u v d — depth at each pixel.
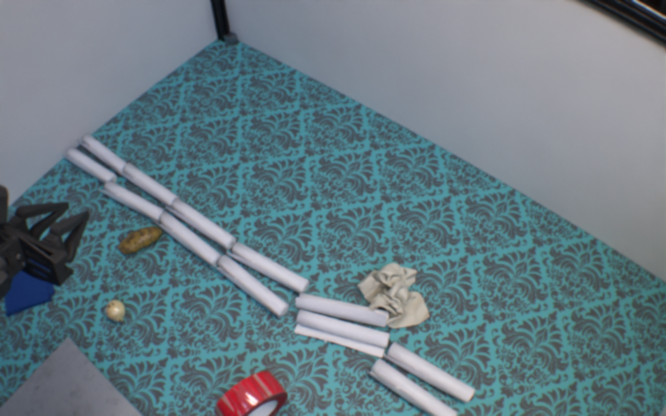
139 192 1.269
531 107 1.058
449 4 1.018
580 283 1.107
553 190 1.168
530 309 1.078
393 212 1.222
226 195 1.258
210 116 1.404
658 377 0.970
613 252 1.147
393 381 0.980
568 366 1.003
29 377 0.989
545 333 1.047
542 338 1.041
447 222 1.204
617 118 0.929
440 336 1.053
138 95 1.452
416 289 1.113
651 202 0.993
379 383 1.003
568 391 0.974
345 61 1.341
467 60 1.088
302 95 1.440
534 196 1.222
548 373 0.998
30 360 1.023
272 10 1.383
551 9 0.875
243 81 1.478
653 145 0.907
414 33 1.132
